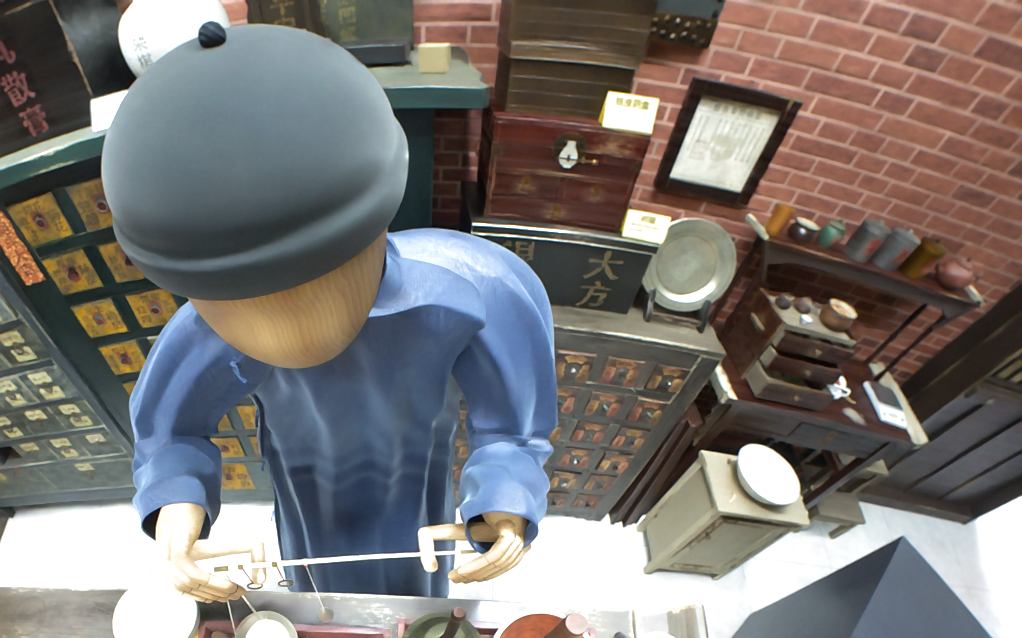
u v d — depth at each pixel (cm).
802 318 86.1
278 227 19.1
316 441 75.8
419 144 59.0
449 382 59.4
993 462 124.1
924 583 83.4
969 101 37.4
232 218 18.2
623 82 48.6
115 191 18.0
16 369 118.0
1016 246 56.2
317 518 103.5
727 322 108.2
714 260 79.7
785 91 51.0
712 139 66.0
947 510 158.1
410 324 39.8
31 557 210.9
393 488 89.3
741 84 53.1
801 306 87.2
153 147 15.4
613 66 46.2
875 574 90.2
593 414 124.6
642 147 56.7
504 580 182.0
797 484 113.2
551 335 48.4
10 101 49.9
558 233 78.9
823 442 114.3
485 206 78.0
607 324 96.2
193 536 52.6
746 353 104.7
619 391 113.7
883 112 46.6
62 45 42.4
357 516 99.9
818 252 75.6
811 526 173.6
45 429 149.4
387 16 52.6
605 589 176.4
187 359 51.0
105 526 210.5
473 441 62.0
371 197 19.5
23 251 79.3
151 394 55.5
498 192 74.1
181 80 13.6
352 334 34.1
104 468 175.7
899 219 65.4
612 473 151.6
